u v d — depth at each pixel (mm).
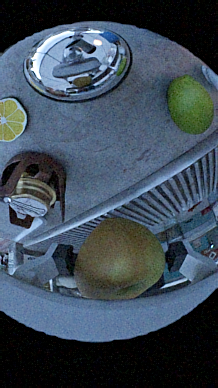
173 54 65
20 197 142
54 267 75
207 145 157
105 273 59
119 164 198
